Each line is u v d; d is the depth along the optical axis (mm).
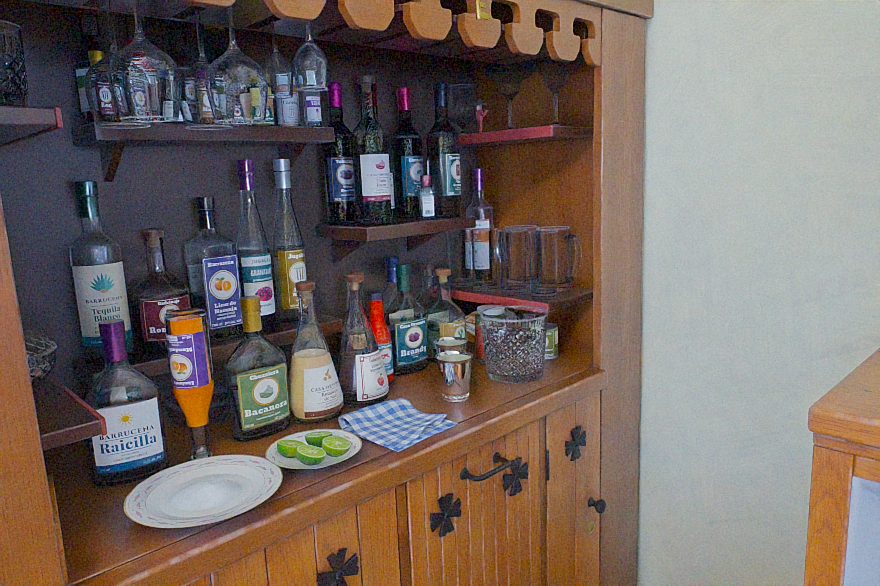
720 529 1437
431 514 1047
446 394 1204
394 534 999
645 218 1453
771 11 1200
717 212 1332
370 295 1291
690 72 1328
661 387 1490
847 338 1193
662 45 1362
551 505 1296
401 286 1368
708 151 1326
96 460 909
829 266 1196
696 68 1318
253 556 827
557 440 1287
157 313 1082
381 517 976
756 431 1344
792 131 1206
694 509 1477
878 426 724
